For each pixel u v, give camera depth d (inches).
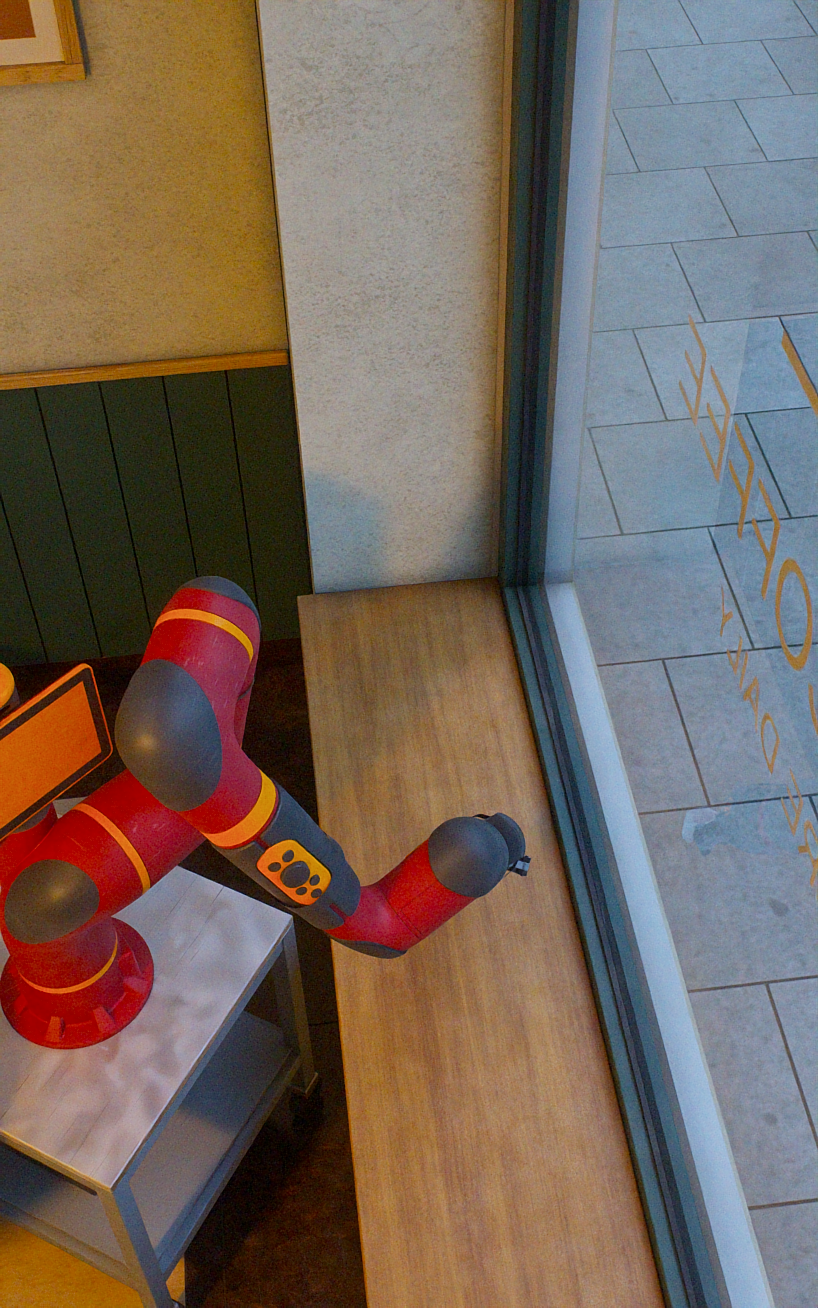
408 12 73.55
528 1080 77.02
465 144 78.96
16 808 69.10
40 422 106.73
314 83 75.59
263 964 83.16
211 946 83.56
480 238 83.14
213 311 102.40
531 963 81.66
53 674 125.43
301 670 127.53
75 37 86.91
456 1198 72.92
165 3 87.08
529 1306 69.40
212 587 60.17
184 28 88.26
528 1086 76.79
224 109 92.13
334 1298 92.20
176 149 93.64
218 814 59.24
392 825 88.12
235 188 96.02
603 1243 71.29
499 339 88.24
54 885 69.46
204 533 116.06
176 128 92.65
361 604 100.52
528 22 72.27
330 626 99.20
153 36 88.38
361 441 92.43
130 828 70.72
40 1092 77.85
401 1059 77.97
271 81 75.25
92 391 105.34
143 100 91.11
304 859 62.46
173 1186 88.22
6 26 86.52
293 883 62.37
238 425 108.98
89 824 70.47
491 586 101.41
